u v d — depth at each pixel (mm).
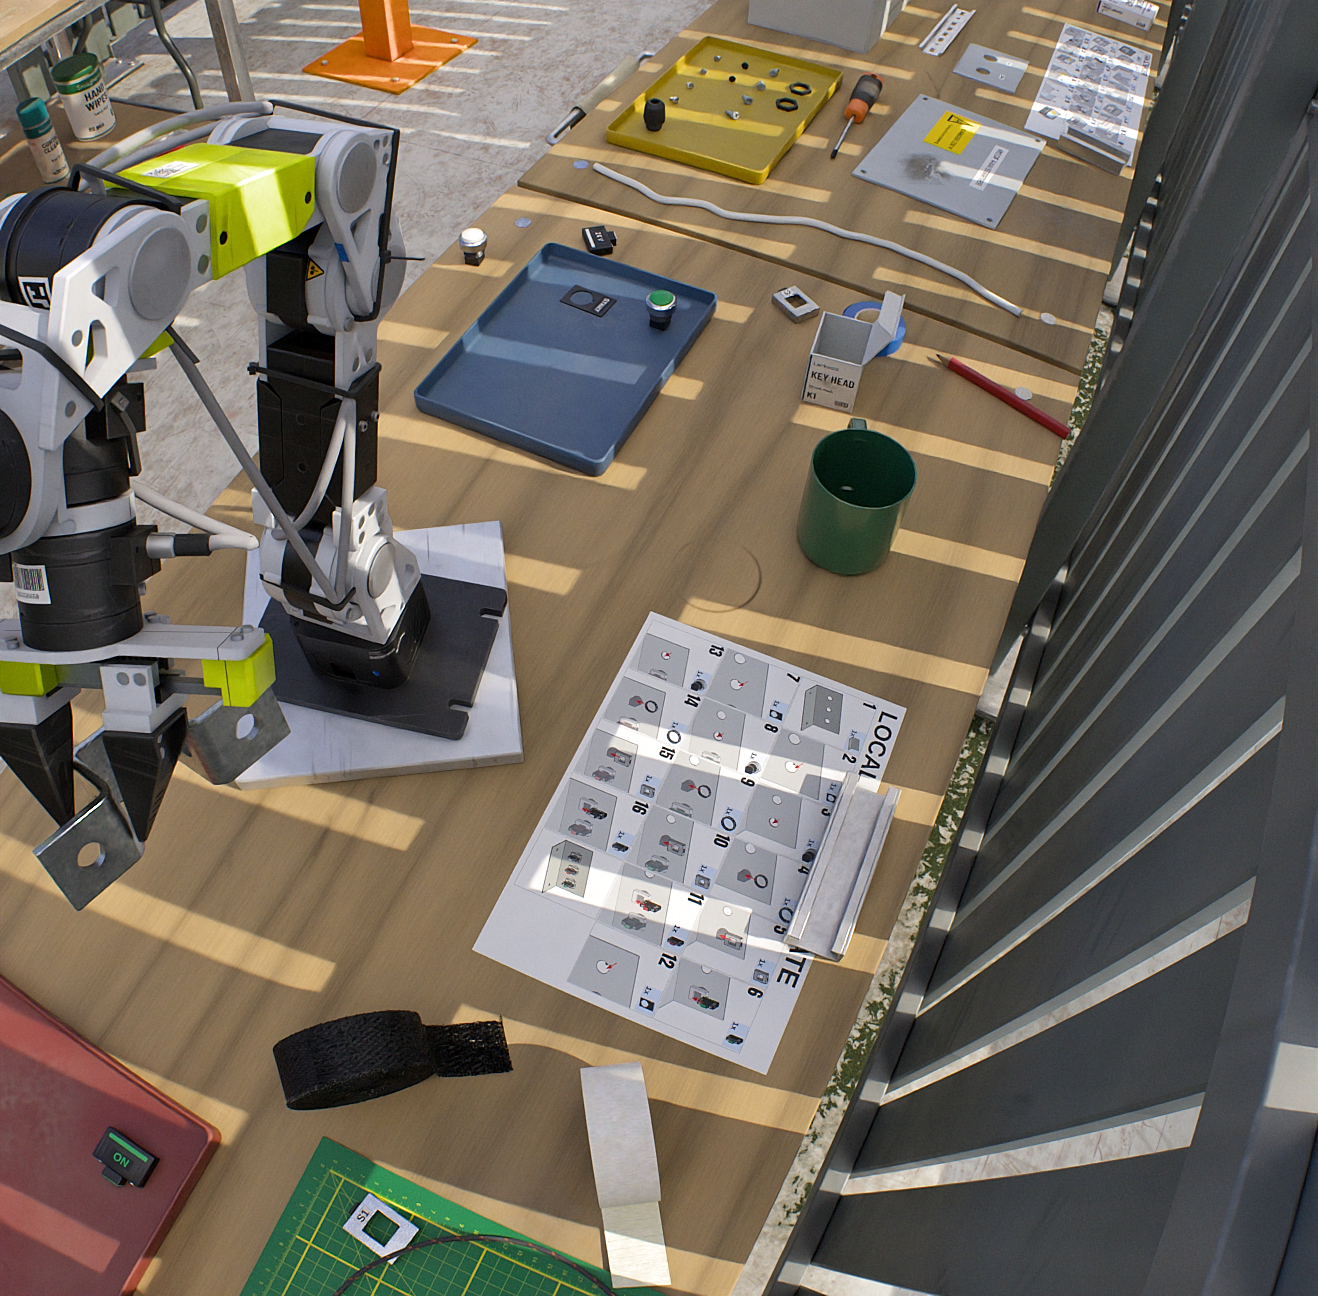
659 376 933
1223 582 741
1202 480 922
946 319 1033
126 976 652
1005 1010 842
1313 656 448
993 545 877
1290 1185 303
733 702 788
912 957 1276
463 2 2963
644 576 845
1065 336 1027
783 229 1093
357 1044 558
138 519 1838
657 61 1288
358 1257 566
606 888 708
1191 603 810
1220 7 1655
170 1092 614
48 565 377
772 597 839
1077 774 976
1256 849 493
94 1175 574
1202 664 734
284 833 717
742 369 973
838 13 1294
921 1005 1274
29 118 1788
